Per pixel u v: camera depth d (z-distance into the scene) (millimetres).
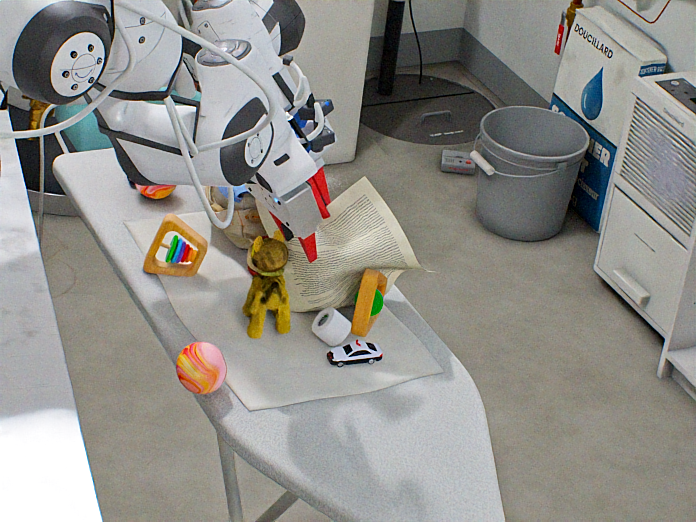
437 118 5059
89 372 3834
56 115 2950
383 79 5119
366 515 2170
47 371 2380
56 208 4361
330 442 2286
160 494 3514
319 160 2477
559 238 4544
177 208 2746
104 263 4210
